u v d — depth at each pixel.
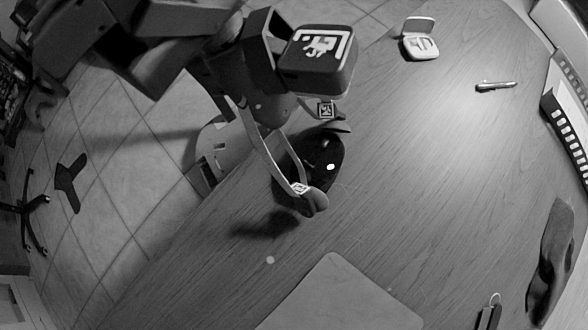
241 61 0.196
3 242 0.759
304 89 0.197
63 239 1.083
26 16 0.118
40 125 1.172
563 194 0.381
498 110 0.417
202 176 1.046
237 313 0.354
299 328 0.346
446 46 0.443
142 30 0.103
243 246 0.375
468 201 0.384
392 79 0.426
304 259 0.371
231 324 0.350
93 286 1.036
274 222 0.382
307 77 0.183
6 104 1.062
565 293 0.320
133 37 0.115
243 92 0.215
